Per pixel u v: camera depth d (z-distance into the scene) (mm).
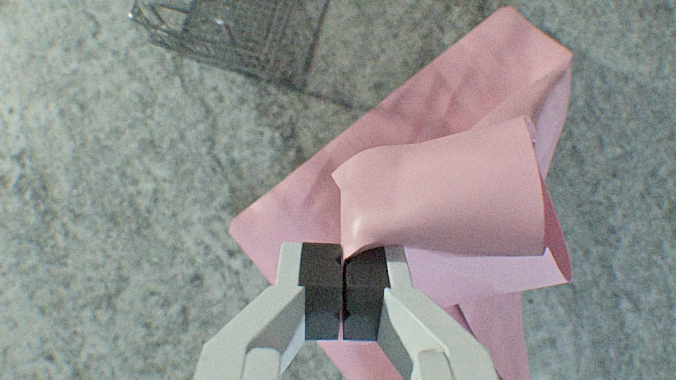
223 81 399
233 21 394
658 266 406
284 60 405
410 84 406
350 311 97
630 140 421
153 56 397
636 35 436
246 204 386
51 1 396
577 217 407
